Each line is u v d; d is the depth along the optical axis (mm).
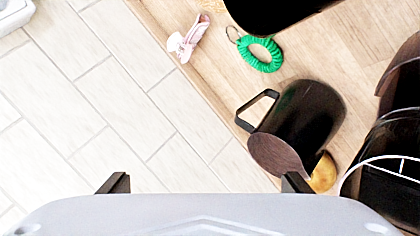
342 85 441
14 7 435
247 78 537
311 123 417
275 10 319
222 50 530
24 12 442
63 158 467
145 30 569
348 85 436
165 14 556
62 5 508
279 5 313
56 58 488
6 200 423
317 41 422
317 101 432
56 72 484
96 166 485
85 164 478
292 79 484
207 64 572
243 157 617
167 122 555
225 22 491
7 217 420
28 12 445
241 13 334
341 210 95
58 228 84
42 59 478
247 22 339
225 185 587
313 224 86
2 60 453
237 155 611
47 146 459
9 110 445
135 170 512
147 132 534
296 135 406
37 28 483
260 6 321
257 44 482
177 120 565
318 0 301
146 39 567
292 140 402
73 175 468
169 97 566
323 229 83
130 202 99
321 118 425
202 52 561
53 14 499
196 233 82
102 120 503
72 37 506
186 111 577
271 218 88
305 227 84
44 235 81
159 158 536
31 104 459
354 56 406
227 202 98
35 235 81
